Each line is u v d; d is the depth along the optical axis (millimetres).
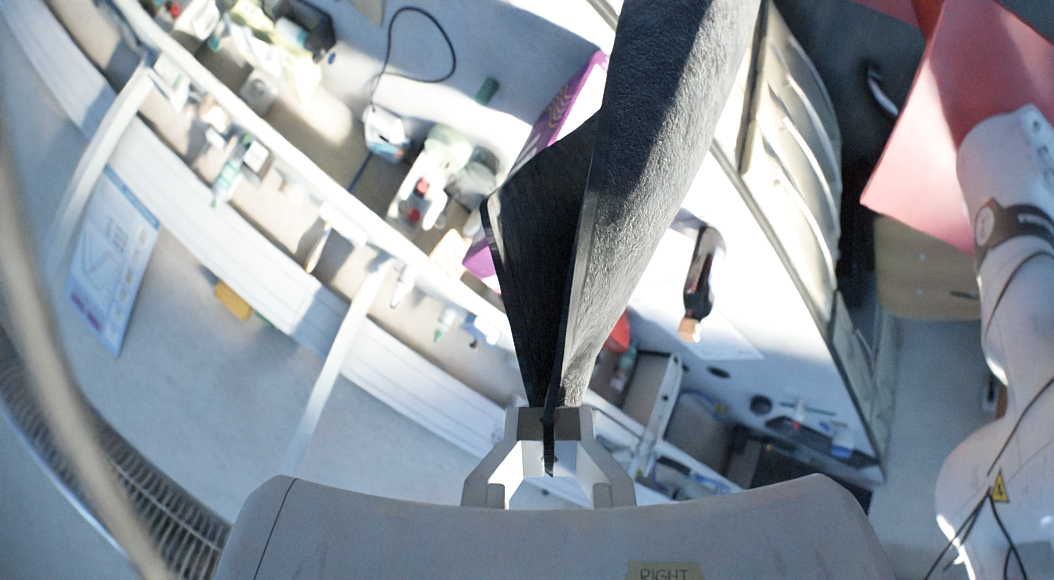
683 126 171
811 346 613
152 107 536
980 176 238
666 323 870
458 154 665
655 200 164
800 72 672
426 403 797
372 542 85
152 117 537
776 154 553
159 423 525
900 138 337
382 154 764
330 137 772
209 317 614
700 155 184
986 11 155
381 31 511
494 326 735
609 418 823
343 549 82
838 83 914
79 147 416
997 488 136
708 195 474
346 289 779
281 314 655
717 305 688
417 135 739
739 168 532
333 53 541
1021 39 135
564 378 148
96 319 445
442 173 749
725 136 475
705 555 81
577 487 973
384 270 713
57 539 276
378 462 784
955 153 285
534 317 163
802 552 76
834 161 648
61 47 318
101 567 353
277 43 575
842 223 1066
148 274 537
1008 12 133
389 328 823
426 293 871
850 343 742
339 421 749
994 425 173
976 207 247
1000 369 190
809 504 87
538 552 86
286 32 515
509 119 559
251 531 79
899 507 919
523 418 137
